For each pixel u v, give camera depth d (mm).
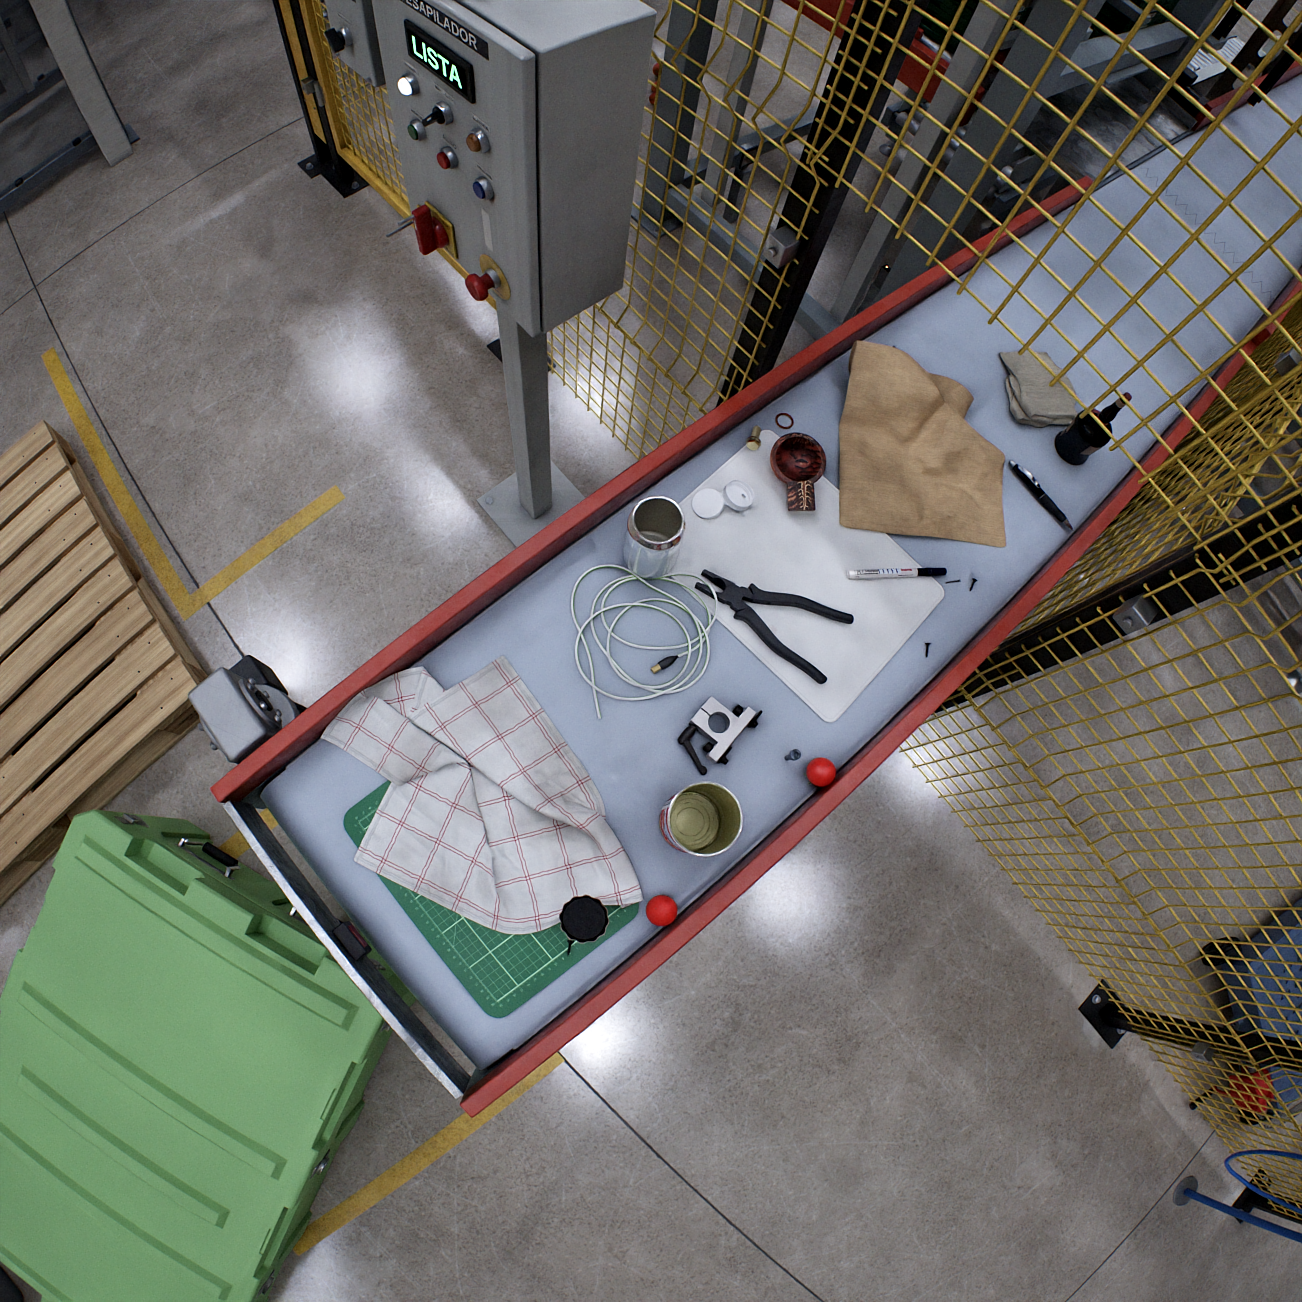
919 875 1850
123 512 1841
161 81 2287
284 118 2265
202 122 2234
